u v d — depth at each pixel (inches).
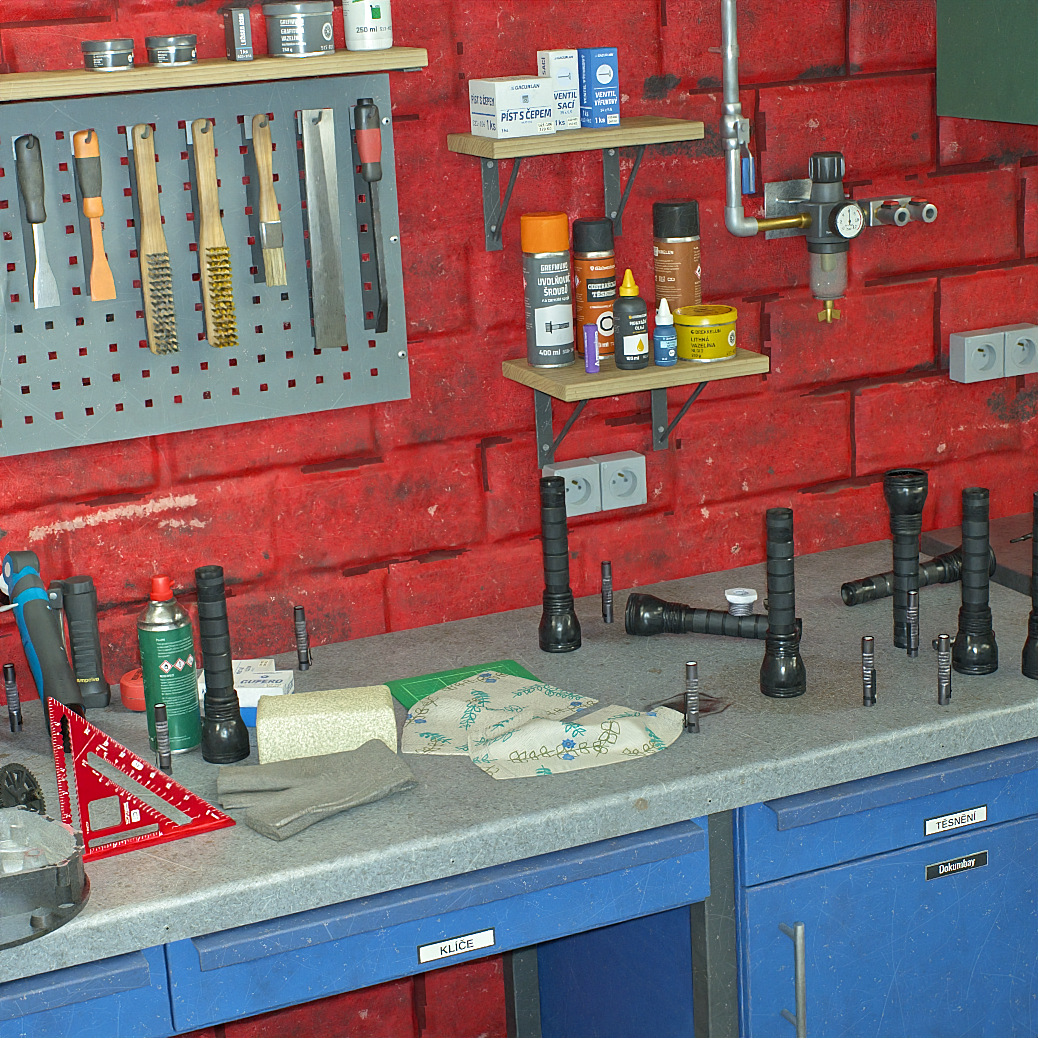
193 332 106.95
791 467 124.60
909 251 124.61
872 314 124.46
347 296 109.87
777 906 97.51
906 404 126.96
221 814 91.12
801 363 123.24
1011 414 130.25
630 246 116.99
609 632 113.30
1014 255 127.82
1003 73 116.62
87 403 105.54
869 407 125.84
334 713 96.98
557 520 109.09
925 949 101.68
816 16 118.69
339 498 113.34
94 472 107.57
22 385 104.02
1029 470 131.68
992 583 117.84
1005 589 116.69
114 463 107.83
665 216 113.24
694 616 110.78
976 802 101.08
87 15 102.87
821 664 106.81
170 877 86.40
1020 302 128.71
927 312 125.96
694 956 98.82
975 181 125.48
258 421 110.47
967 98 119.92
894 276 125.16
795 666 102.32
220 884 85.59
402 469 114.36
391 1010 121.58
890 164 122.62
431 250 112.44
